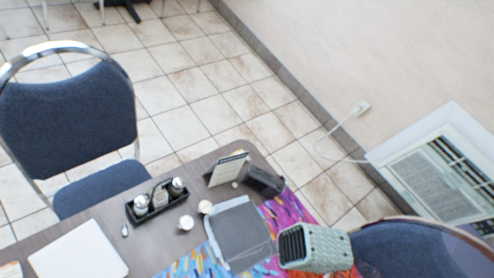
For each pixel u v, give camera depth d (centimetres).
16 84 58.5
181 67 204.1
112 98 75.8
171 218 65.0
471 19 126.2
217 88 203.4
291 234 64.8
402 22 147.4
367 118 184.6
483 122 137.8
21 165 74.1
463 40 131.3
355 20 165.5
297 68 212.5
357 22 165.1
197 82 200.8
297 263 58.5
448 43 136.0
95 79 68.2
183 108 184.4
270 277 64.3
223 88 205.2
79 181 92.5
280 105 213.5
